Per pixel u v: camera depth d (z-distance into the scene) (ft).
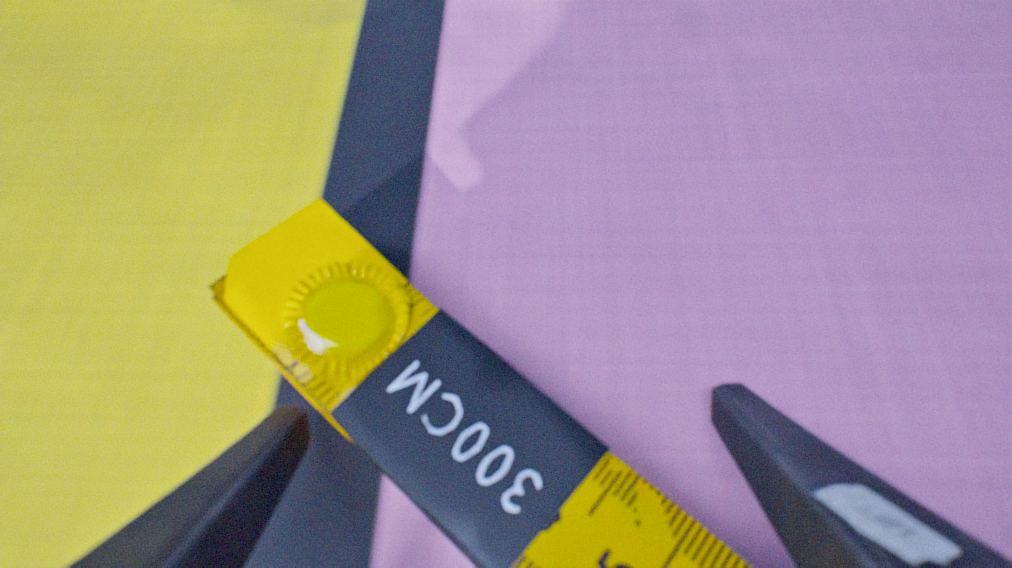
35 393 0.368
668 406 0.344
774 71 0.465
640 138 0.440
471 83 0.475
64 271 0.410
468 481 0.261
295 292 0.291
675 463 0.329
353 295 0.293
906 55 0.466
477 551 0.247
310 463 0.339
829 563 0.196
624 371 0.355
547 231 0.405
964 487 0.315
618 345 0.363
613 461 0.265
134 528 0.209
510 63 0.484
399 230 0.412
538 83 0.472
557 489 0.257
